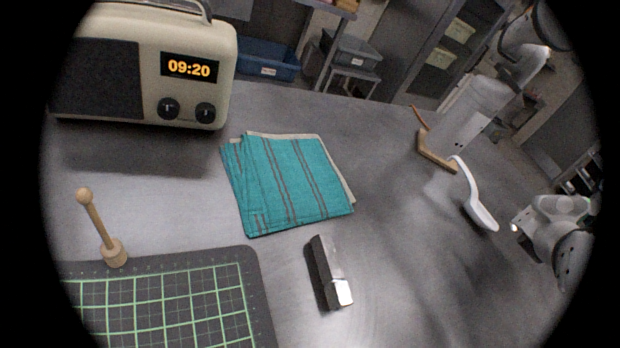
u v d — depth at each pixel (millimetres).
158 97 294
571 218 309
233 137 393
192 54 268
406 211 435
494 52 455
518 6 2779
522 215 412
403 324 290
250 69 1778
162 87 286
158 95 292
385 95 2356
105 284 199
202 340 205
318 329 252
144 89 281
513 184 723
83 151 274
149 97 290
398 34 2175
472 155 732
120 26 225
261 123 444
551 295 438
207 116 319
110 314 185
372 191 436
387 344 266
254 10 1935
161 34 245
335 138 503
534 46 402
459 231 456
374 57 2092
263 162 364
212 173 333
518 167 3613
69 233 211
